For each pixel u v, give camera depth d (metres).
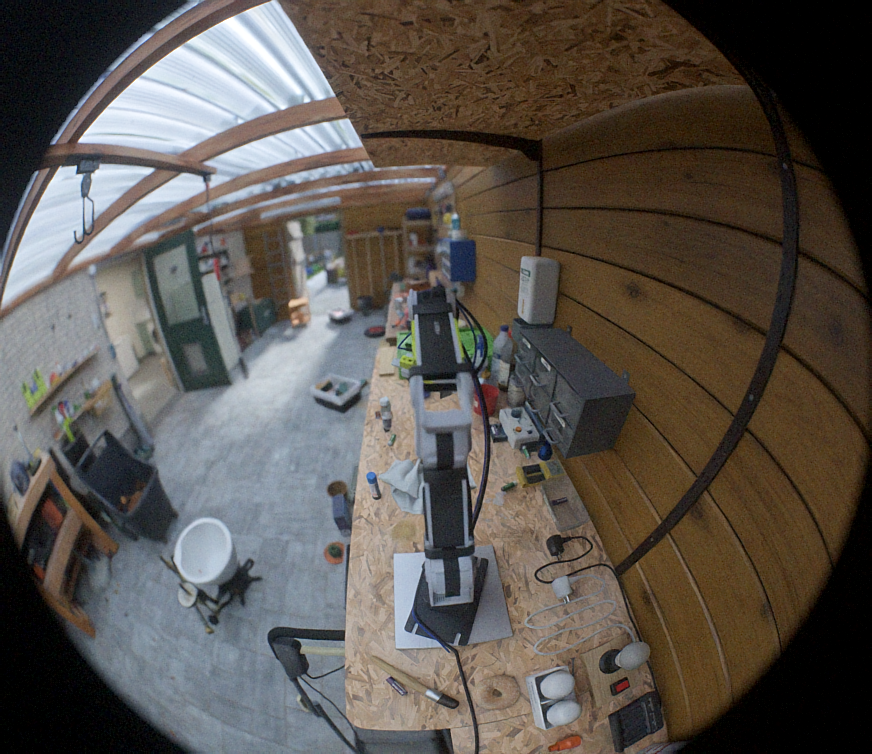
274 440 2.257
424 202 4.527
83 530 0.665
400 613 0.428
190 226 2.166
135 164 0.340
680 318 0.332
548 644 0.343
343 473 1.964
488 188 1.211
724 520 0.215
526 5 0.078
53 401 0.689
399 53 0.214
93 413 1.177
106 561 0.684
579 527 0.583
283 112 0.707
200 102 0.399
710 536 0.232
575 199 0.564
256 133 0.734
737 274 0.196
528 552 0.548
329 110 0.750
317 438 2.298
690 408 0.323
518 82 0.293
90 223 0.580
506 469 0.784
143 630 0.464
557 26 0.106
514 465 0.795
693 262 0.277
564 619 0.383
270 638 0.400
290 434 2.334
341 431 2.381
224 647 0.692
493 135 0.617
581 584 0.449
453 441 0.376
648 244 0.371
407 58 0.231
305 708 0.332
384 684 0.291
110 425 1.505
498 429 0.931
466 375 0.371
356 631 0.393
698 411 0.305
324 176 2.309
